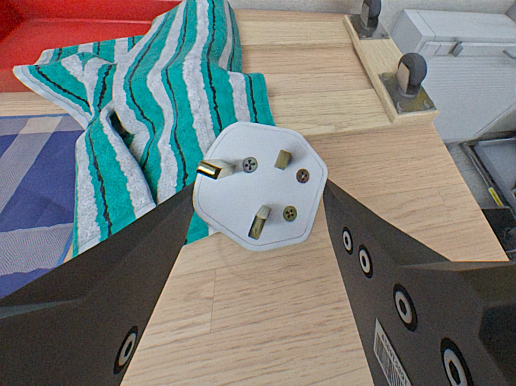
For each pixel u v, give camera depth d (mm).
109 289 55
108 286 55
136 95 271
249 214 96
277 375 193
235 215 95
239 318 211
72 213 241
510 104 859
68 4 404
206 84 268
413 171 333
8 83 302
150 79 273
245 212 96
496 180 1090
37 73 288
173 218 82
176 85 266
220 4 382
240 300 219
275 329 210
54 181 257
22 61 349
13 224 228
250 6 542
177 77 266
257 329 208
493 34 600
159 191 253
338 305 227
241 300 219
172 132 265
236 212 95
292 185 100
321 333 212
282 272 237
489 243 285
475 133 1012
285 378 192
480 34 590
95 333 52
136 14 437
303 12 566
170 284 218
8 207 236
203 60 277
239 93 293
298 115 345
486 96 787
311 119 344
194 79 262
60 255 219
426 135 378
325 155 328
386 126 362
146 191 241
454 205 309
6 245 218
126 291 61
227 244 245
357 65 467
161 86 270
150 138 285
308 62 451
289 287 230
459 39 574
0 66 338
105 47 387
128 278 62
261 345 202
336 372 199
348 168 321
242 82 294
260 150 104
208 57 294
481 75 687
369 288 72
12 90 312
